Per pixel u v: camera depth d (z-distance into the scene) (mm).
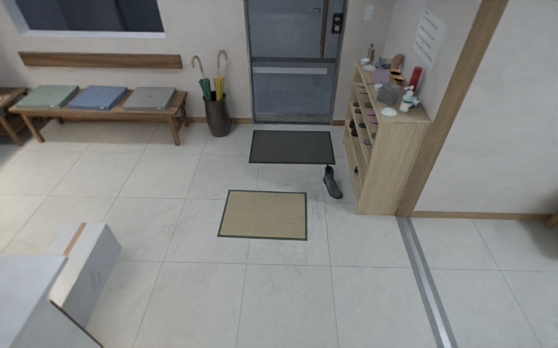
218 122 3119
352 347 1753
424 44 2014
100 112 2857
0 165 2897
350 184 2750
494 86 1702
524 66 1622
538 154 2017
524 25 1486
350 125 2882
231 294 1980
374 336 1798
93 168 2878
